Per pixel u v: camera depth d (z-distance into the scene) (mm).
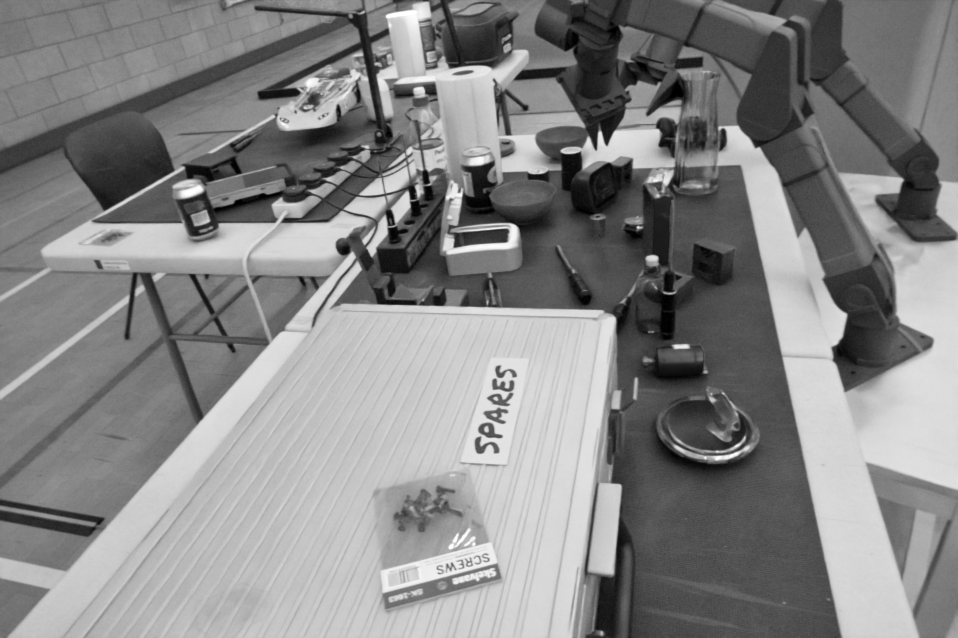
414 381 572
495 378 559
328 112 1772
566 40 917
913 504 739
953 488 700
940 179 1841
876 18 1643
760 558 546
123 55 6274
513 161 1495
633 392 555
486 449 486
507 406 525
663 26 823
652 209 948
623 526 524
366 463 492
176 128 5684
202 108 6275
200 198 1290
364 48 1588
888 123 1132
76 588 617
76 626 399
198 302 2755
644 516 599
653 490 624
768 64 752
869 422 796
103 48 6050
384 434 516
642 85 4798
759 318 839
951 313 958
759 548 554
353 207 1381
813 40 1087
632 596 501
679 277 904
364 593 395
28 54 5351
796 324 825
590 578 449
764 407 699
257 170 1573
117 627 396
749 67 777
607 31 878
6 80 5183
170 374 2303
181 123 5831
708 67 2257
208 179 1620
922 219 1200
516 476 460
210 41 7438
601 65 910
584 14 877
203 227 1313
